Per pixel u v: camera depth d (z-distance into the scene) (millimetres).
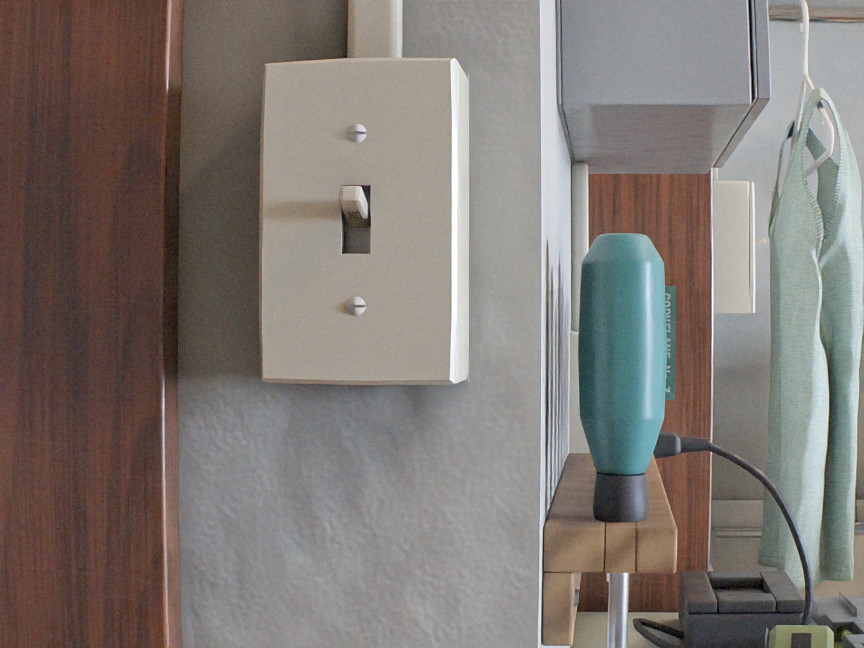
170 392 514
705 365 1099
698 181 1100
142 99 508
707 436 1099
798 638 730
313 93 477
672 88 648
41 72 514
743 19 643
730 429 2045
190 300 525
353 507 516
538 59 507
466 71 511
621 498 537
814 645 737
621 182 1108
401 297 473
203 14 524
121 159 509
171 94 511
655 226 1104
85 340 511
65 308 512
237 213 522
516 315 508
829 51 2023
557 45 656
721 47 645
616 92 652
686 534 1101
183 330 525
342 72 476
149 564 508
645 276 532
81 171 511
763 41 646
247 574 522
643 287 532
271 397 521
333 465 517
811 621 1027
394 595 514
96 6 511
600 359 533
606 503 539
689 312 1101
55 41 513
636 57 650
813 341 1587
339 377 476
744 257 1152
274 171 479
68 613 512
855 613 967
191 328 525
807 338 1596
